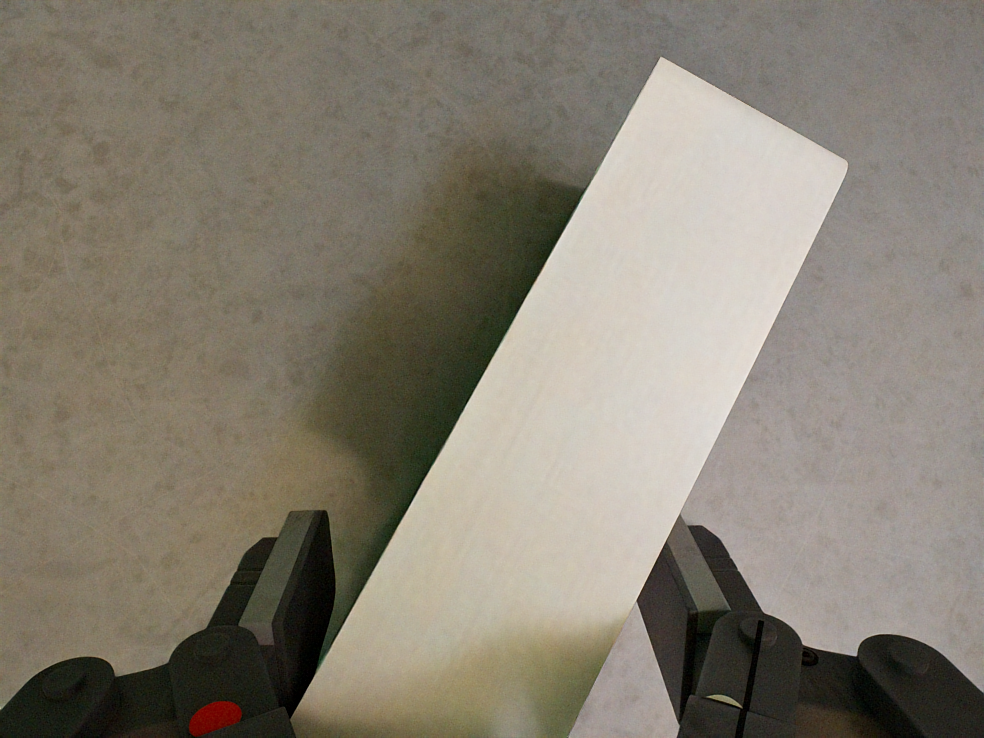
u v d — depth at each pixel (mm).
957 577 194
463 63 204
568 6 209
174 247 191
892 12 216
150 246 191
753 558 191
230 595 124
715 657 100
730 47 211
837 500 195
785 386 198
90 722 93
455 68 204
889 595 192
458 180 199
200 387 187
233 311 190
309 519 140
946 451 199
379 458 188
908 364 201
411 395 191
